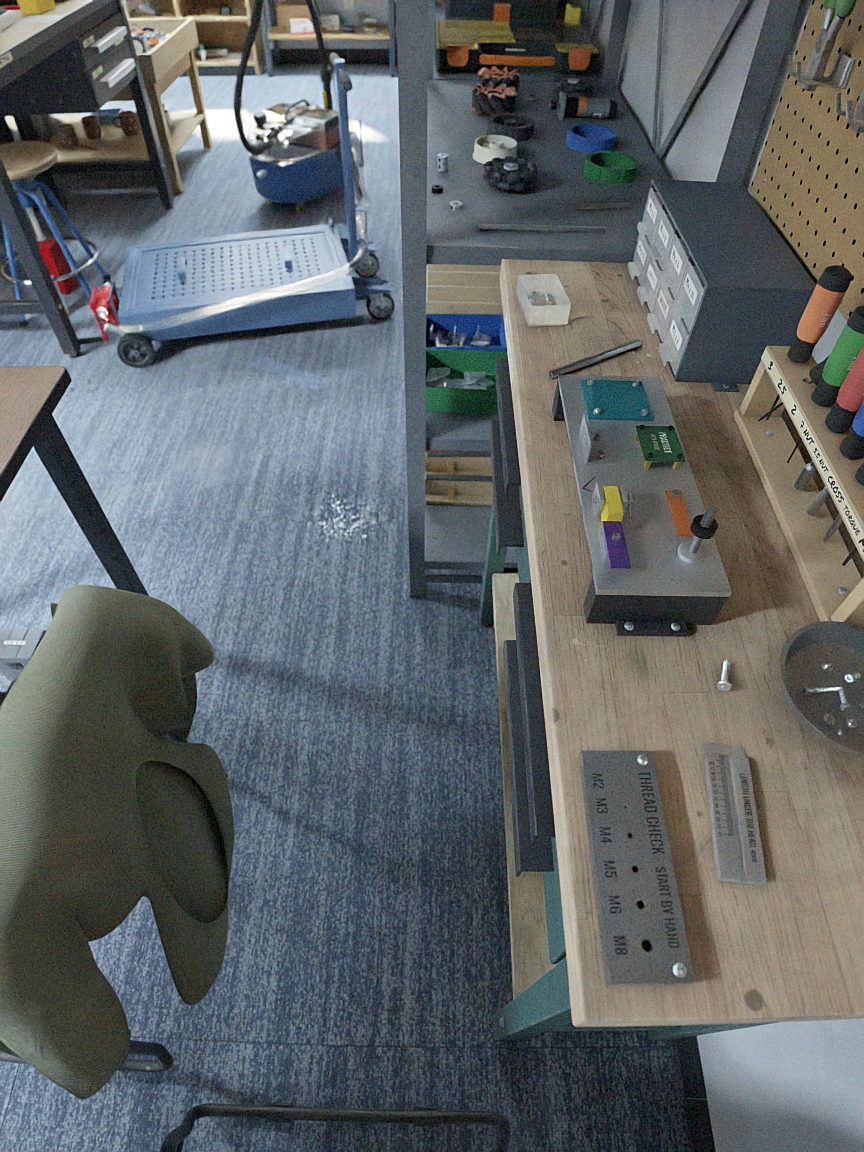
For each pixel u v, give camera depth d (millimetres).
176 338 2410
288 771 1397
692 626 561
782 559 609
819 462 574
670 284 801
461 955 1184
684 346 798
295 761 1412
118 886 620
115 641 678
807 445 594
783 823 456
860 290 628
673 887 418
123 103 4169
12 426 958
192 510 1866
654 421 656
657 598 531
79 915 604
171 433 2074
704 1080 985
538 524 631
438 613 1658
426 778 1393
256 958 1174
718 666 536
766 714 510
